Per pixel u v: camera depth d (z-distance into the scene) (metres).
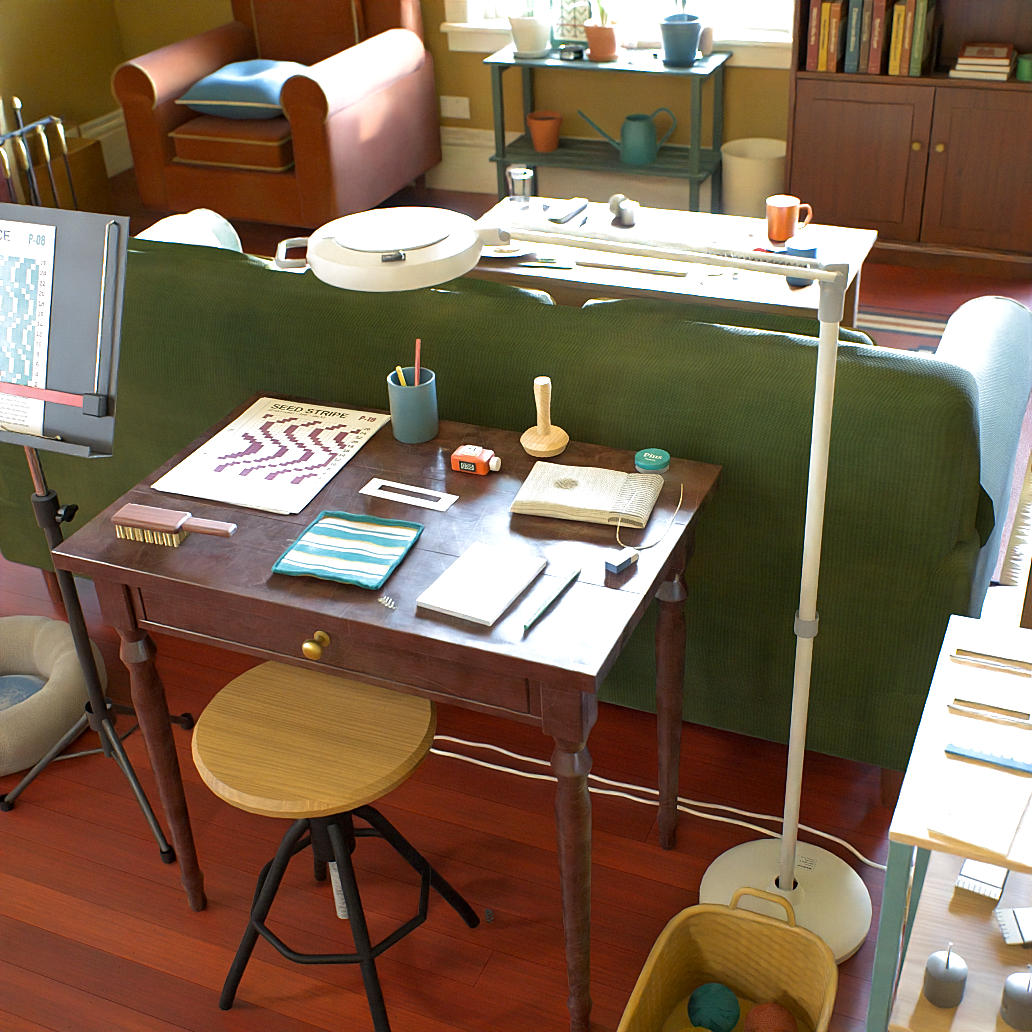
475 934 2.186
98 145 5.122
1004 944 1.535
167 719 2.049
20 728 2.505
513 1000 2.074
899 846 1.327
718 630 2.250
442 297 2.250
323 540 1.847
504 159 4.888
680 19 4.576
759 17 4.704
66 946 2.204
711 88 4.786
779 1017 1.934
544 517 1.880
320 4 4.882
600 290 3.365
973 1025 1.447
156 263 2.453
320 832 1.950
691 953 2.025
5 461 2.794
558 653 1.618
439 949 2.164
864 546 2.077
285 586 1.765
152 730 2.040
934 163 4.298
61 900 2.289
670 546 1.803
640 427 2.123
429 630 1.669
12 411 1.991
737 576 2.183
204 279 2.397
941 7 4.334
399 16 4.898
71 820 2.452
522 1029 2.029
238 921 2.232
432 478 1.986
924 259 4.442
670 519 1.860
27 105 5.260
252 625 1.832
